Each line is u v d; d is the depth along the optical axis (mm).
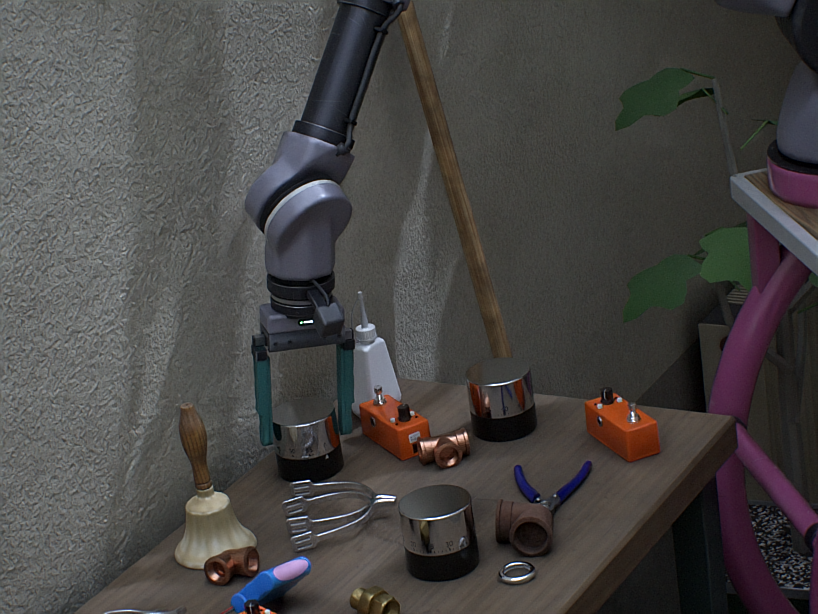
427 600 2047
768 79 3596
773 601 2618
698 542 2332
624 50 3122
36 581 2104
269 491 2302
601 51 3059
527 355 2941
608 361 3159
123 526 2214
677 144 3305
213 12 2274
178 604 2105
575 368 3069
